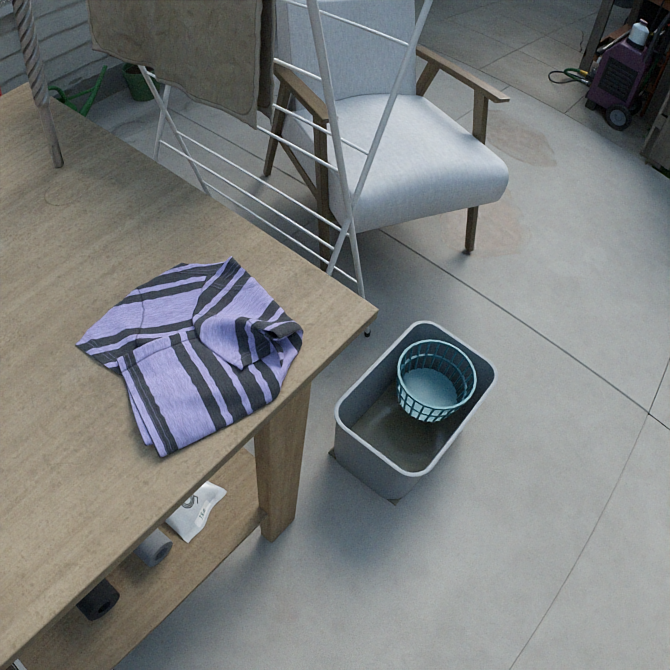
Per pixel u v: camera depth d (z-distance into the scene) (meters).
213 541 1.083
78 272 0.661
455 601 1.262
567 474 1.487
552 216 2.155
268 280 0.678
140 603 0.989
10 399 0.550
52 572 0.451
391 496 1.374
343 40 1.614
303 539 1.331
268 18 0.668
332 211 1.596
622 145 2.621
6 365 0.574
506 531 1.378
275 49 2.810
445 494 1.430
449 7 3.541
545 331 1.788
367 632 1.206
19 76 1.957
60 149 0.764
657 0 2.392
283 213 2.002
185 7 0.710
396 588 1.275
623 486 1.472
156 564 1.034
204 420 0.548
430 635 1.209
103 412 0.555
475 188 1.563
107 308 0.633
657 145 2.440
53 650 0.902
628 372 1.721
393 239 1.975
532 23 3.606
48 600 0.435
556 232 2.097
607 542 1.368
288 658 1.155
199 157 2.166
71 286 0.647
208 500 1.127
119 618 0.965
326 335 0.637
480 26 3.370
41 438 0.529
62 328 0.610
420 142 1.554
